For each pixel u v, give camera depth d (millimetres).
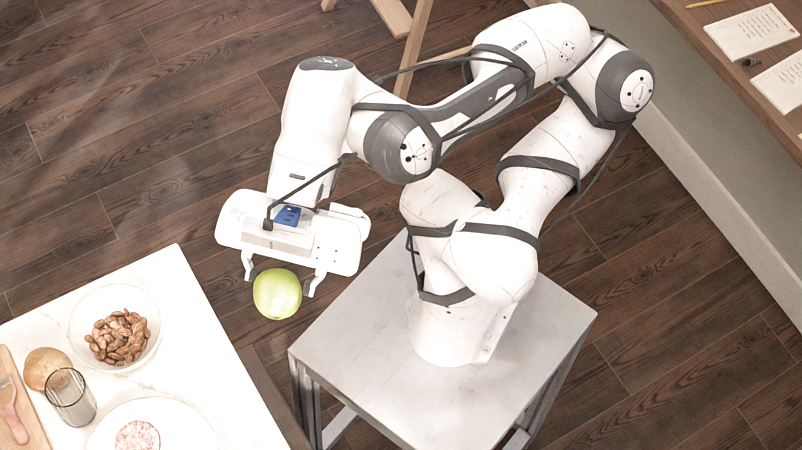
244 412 1496
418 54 3116
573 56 1398
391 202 2814
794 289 2633
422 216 1494
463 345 1718
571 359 1952
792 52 2013
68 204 2736
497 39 1349
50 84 2962
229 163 2846
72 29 3089
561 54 1379
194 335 1557
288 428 1792
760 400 2564
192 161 2842
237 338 2559
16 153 2817
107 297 1524
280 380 2507
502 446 2455
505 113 1270
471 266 1456
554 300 1851
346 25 3161
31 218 2703
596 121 1461
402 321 1807
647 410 2531
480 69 1321
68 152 2830
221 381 1520
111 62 3022
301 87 1232
